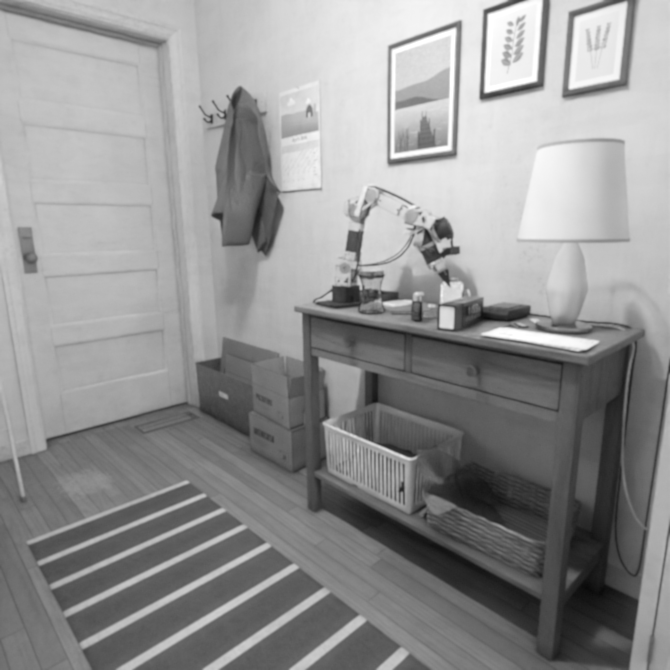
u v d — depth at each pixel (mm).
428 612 1381
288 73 2157
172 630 1323
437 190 1698
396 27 1713
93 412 2670
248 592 1458
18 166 2268
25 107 2253
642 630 930
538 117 1413
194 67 2661
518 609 1388
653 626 917
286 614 1373
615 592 1448
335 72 1954
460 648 1262
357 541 1696
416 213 1537
